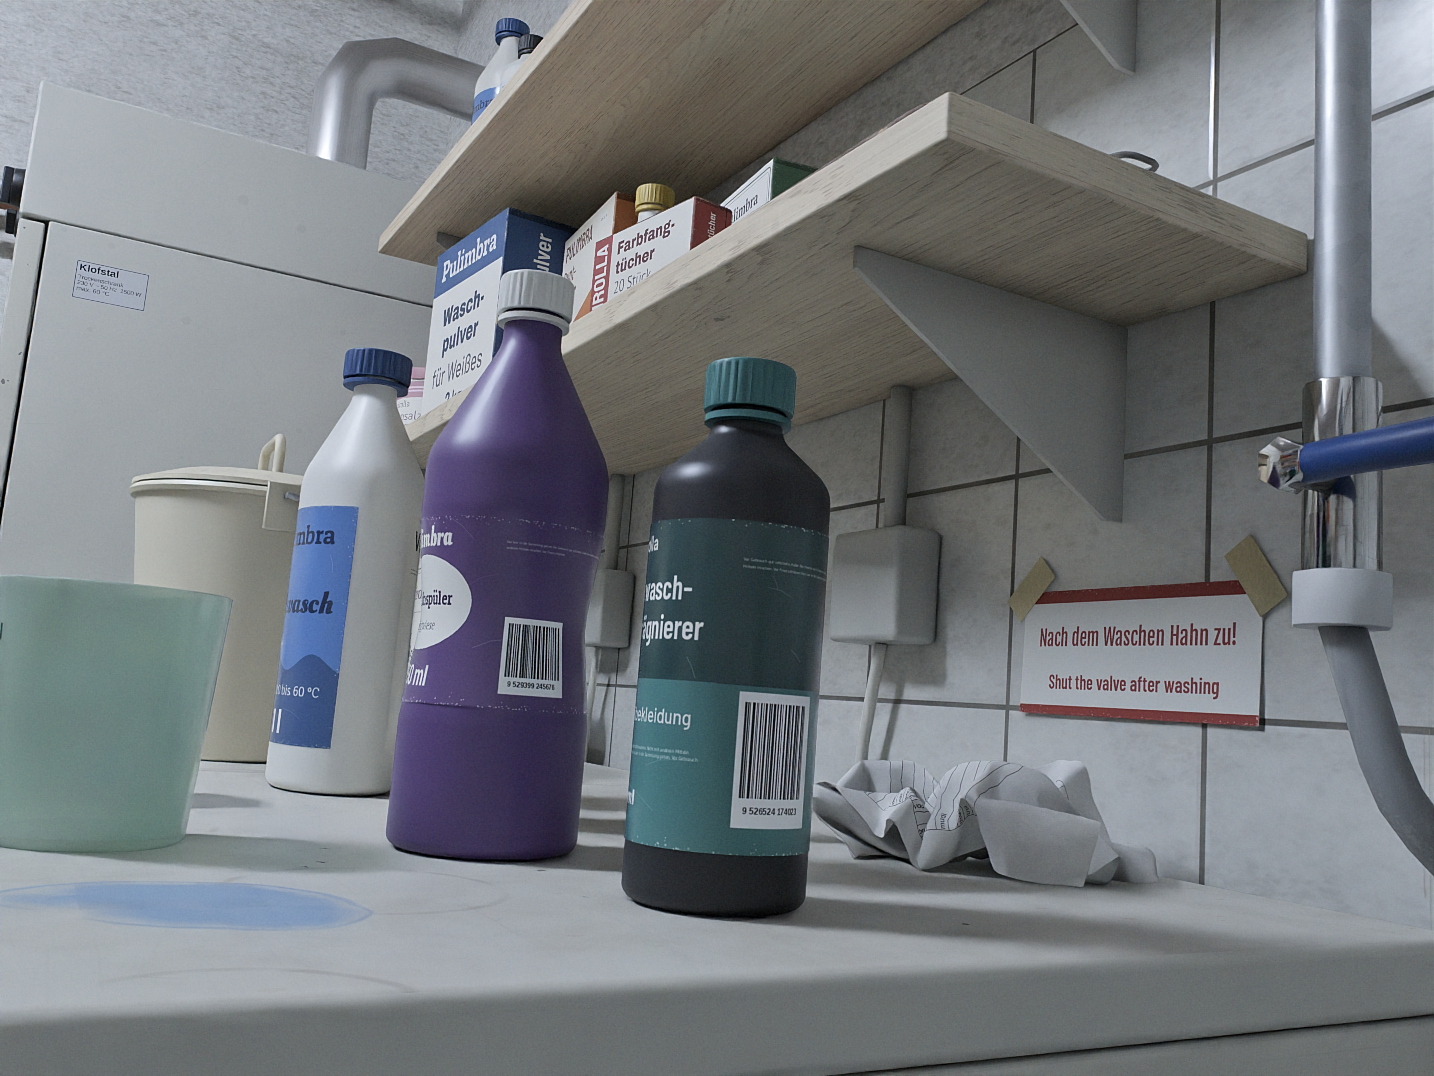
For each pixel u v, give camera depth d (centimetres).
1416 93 58.1
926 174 53.7
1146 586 68.1
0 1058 22.9
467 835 47.3
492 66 145.7
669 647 40.5
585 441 51.7
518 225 122.4
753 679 39.8
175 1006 24.6
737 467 40.8
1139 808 66.7
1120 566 70.2
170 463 139.6
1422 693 54.0
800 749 40.6
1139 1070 37.5
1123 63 73.7
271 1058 25.2
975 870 56.9
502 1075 27.6
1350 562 48.2
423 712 48.7
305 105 213.8
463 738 47.8
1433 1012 45.4
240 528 88.1
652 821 39.8
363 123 181.1
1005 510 79.4
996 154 51.6
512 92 106.9
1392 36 59.6
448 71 187.5
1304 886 57.7
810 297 70.8
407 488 72.6
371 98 182.7
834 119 105.0
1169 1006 38.4
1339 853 56.4
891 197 56.3
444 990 27.4
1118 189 55.1
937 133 50.8
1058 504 75.2
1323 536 48.8
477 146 117.6
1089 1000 36.7
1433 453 42.3
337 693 69.5
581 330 84.2
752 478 40.7
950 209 57.2
